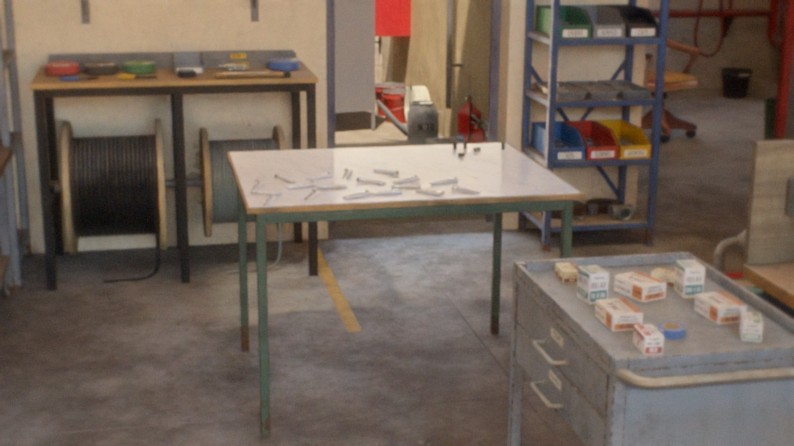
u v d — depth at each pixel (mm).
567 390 2573
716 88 11344
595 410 2420
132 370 4449
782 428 2443
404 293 5347
